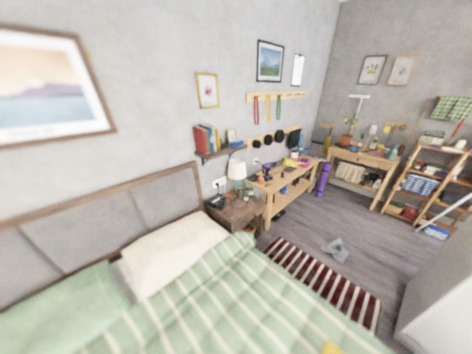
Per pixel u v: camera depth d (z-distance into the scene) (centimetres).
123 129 101.0
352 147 248.1
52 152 83.5
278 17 154.9
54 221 88.4
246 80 154.7
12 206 80.5
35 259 88.6
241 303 93.7
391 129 235.4
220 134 155.7
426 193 205.3
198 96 126.8
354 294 152.8
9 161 75.1
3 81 66.4
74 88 80.5
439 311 98.8
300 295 96.7
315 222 231.6
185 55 110.7
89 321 78.3
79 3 73.3
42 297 84.0
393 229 223.6
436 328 103.3
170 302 90.2
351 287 158.0
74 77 79.2
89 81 83.2
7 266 81.5
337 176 265.7
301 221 232.7
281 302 94.5
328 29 222.3
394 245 201.3
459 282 89.3
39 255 89.7
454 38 174.5
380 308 143.6
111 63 87.2
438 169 194.6
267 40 155.4
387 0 193.9
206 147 133.0
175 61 107.8
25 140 74.9
